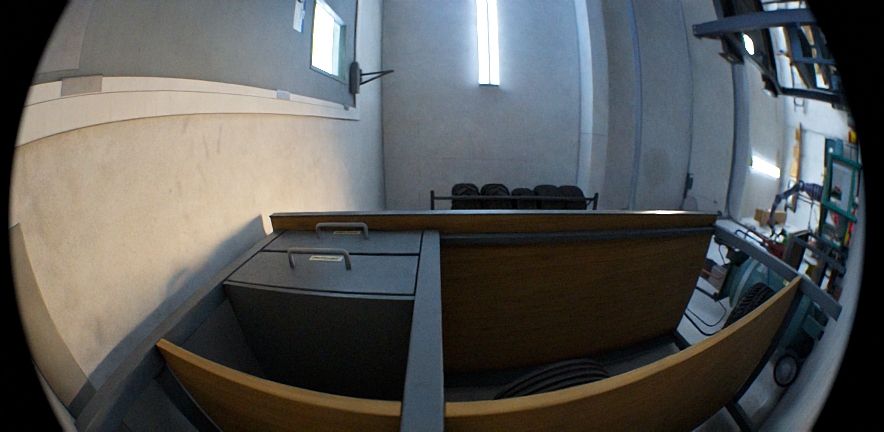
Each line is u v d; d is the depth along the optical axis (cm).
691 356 22.7
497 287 82.6
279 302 45.3
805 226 179.4
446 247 78.0
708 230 72.9
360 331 47.0
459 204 221.3
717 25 98.9
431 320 38.4
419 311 40.5
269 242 65.5
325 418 23.6
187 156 42.2
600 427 26.4
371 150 232.2
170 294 36.0
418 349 32.6
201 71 41.0
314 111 110.4
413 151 286.2
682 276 84.2
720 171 282.3
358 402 23.9
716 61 217.4
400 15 235.1
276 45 72.0
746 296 37.5
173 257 38.3
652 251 79.5
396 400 54.6
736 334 23.1
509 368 95.8
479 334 89.0
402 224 75.7
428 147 284.9
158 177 33.6
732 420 36.6
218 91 48.1
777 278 53.6
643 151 280.4
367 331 46.9
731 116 246.9
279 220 75.3
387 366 50.2
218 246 54.9
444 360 93.4
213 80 46.4
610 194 300.5
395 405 23.9
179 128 38.1
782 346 35.9
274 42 70.2
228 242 59.3
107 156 19.0
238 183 63.8
